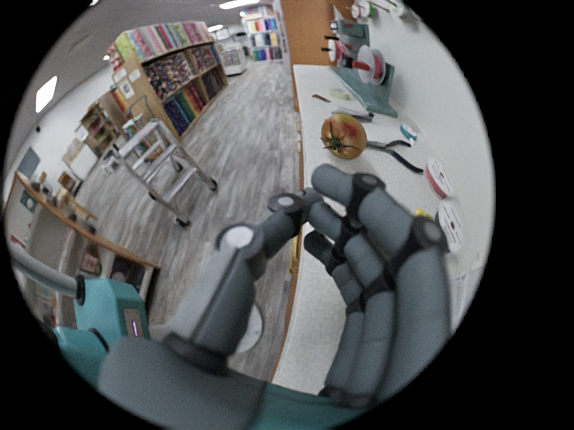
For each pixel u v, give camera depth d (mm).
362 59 212
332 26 237
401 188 153
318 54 1162
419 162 163
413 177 154
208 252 1121
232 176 1495
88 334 84
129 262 1040
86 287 172
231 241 51
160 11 1217
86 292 164
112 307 148
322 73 475
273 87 2720
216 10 2515
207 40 2076
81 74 1443
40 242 256
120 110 2170
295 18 828
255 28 3659
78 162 2543
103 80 2687
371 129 231
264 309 821
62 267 325
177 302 923
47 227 339
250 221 1198
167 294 967
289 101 2201
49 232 351
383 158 188
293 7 699
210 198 1404
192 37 1677
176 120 1982
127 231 1409
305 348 91
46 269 82
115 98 1955
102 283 176
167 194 1146
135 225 1429
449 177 106
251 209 1254
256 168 1489
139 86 1278
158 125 957
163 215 1415
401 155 182
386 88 209
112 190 1984
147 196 1636
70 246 417
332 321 101
